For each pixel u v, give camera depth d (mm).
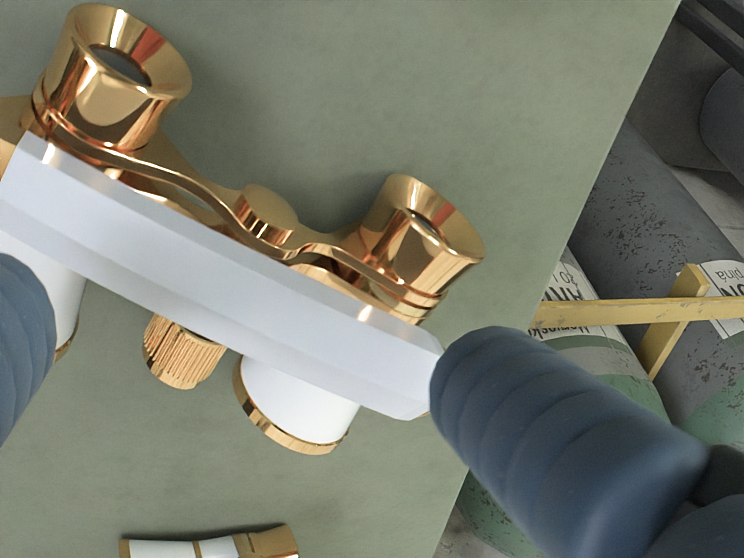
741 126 1212
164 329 100
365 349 102
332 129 119
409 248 120
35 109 72
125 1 84
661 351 689
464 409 70
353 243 120
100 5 79
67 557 152
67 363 117
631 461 53
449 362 77
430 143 132
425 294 127
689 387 703
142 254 76
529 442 60
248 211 97
